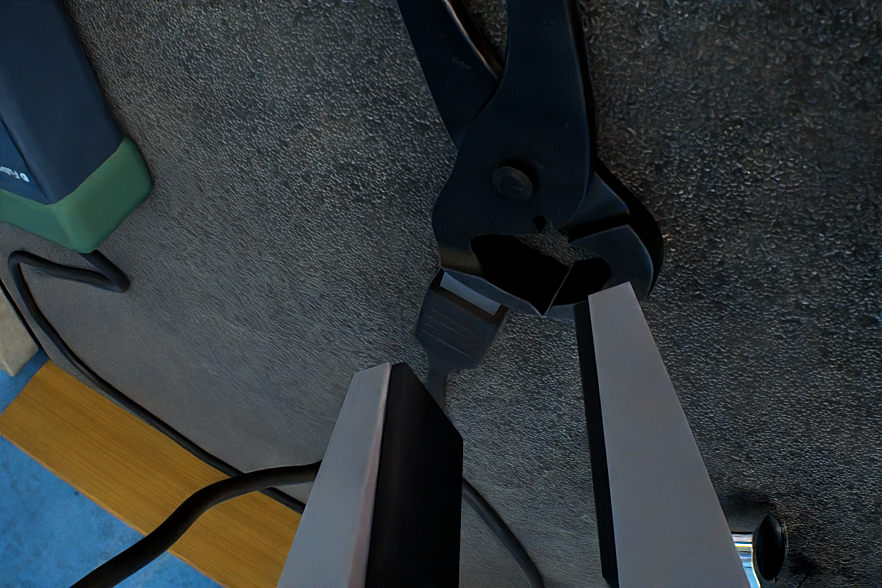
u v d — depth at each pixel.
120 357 0.387
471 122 0.140
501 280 0.168
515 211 0.151
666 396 0.064
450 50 0.134
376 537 0.069
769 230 0.139
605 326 0.075
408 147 0.169
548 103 0.128
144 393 0.414
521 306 0.167
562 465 0.244
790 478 0.193
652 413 0.064
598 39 0.127
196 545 0.429
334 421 0.305
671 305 0.167
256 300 0.259
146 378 0.390
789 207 0.133
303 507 0.414
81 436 0.460
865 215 0.126
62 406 0.471
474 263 0.168
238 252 0.240
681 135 0.134
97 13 0.184
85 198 0.205
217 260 0.251
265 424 0.349
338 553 0.067
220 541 0.432
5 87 0.173
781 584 0.199
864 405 0.160
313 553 0.068
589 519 0.265
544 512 0.277
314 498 0.074
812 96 0.115
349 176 0.186
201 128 0.200
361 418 0.081
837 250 0.134
